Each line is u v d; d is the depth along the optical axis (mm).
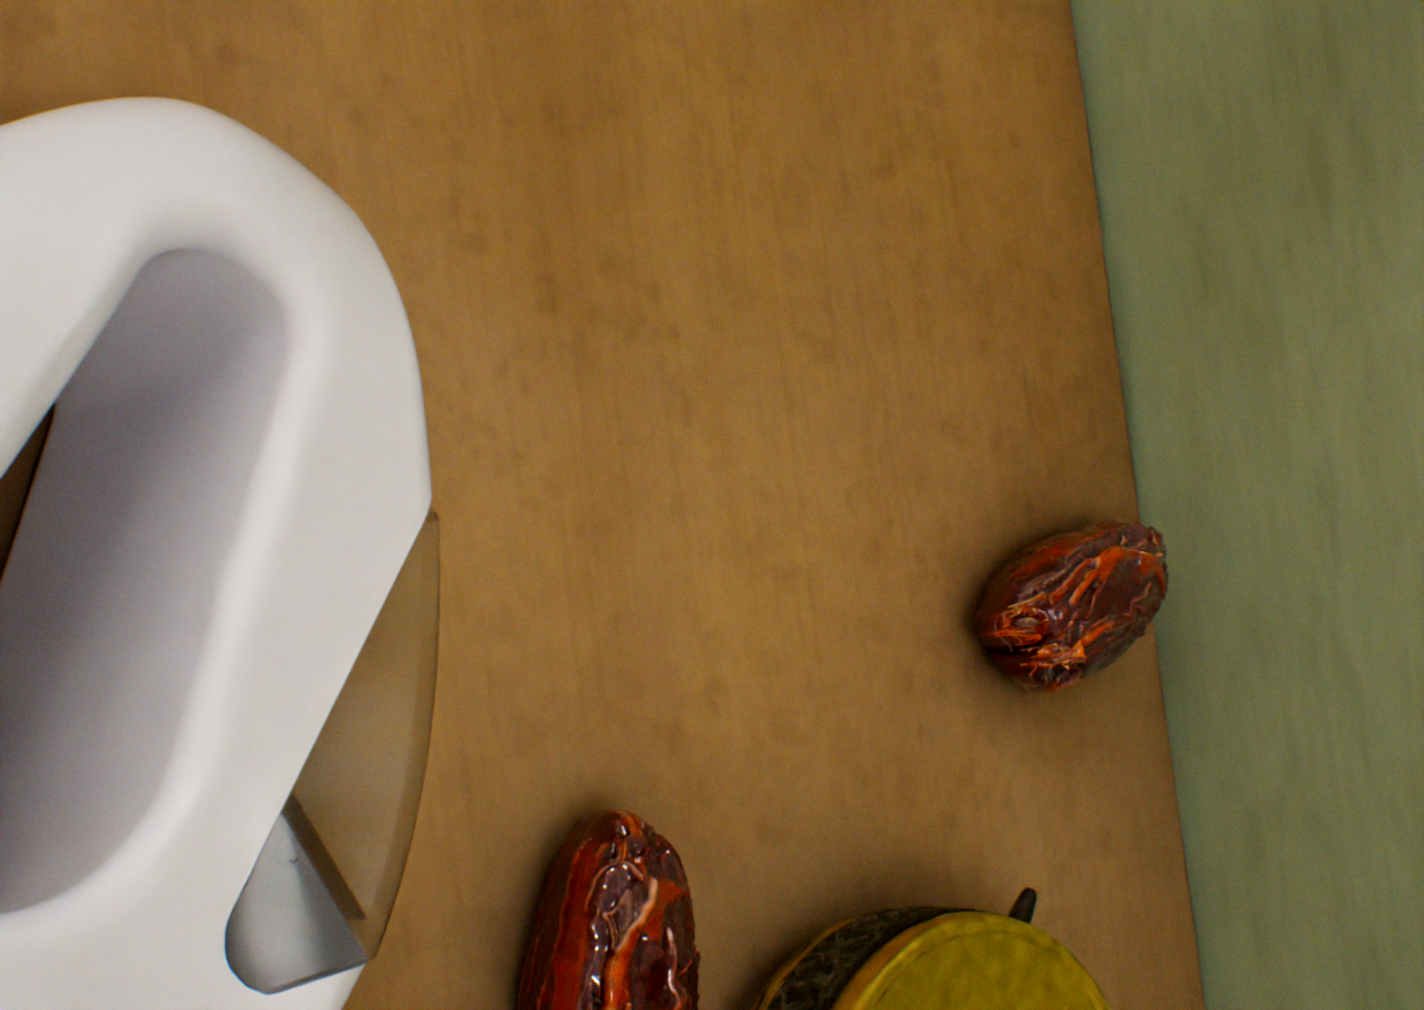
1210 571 428
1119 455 431
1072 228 429
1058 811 406
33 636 253
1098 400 428
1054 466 417
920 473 390
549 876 316
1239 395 420
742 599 356
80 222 219
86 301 216
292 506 229
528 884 320
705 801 346
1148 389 435
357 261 240
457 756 314
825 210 380
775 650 360
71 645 245
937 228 400
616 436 341
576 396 336
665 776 340
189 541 235
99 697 236
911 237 395
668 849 316
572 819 327
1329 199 404
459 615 317
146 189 225
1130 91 433
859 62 391
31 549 262
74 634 246
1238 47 415
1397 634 401
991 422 405
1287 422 414
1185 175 425
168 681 227
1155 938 422
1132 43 432
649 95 354
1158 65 428
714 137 363
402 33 321
